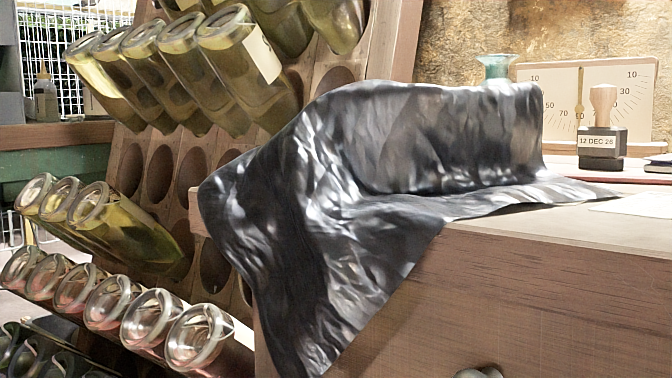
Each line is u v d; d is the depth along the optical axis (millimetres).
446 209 417
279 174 483
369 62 868
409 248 402
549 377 380
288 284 472
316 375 433
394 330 459
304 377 440
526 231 365
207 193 552
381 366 472
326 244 424
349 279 414
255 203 513
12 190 1372
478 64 1036
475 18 1030
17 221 5077
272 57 893
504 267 371
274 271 490
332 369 509
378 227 421
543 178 529
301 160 470
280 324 462
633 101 758
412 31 869
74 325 1837
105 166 1470
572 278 343
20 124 1344
